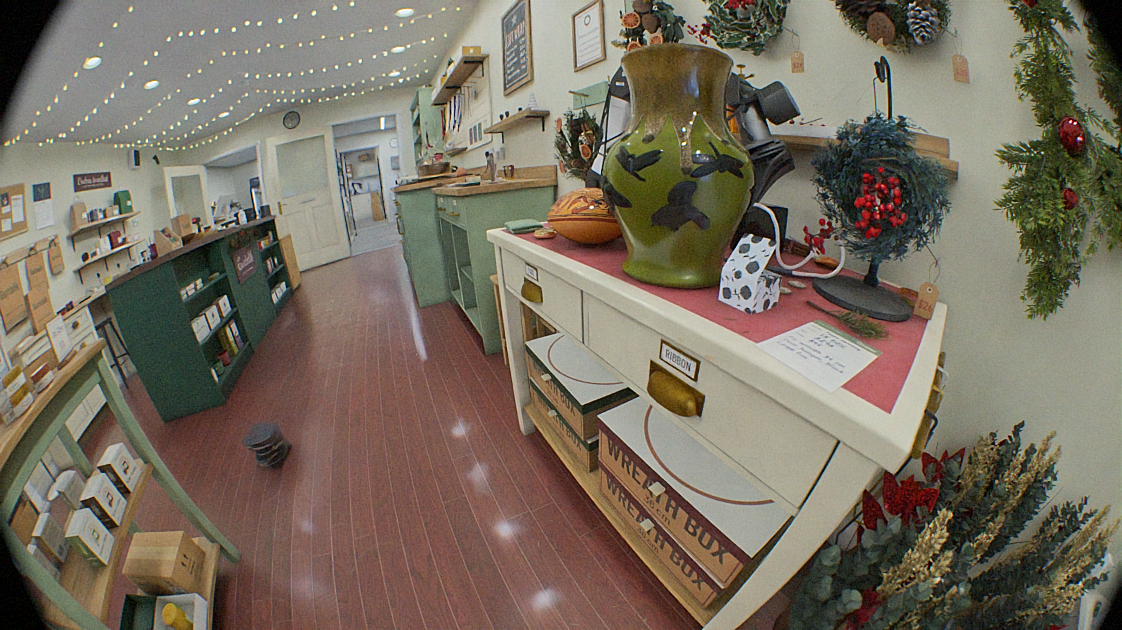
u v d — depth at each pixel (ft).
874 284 1.371
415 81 12.400
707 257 1.448
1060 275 0.461
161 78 2.725
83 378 0.643
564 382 2.861
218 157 9.159
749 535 1.389
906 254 1.511
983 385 1.096
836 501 0.775
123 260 4.702
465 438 4.002
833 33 1.339
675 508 1.779
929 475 1.069
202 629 0.869
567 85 4.254
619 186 1.383
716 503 1.604
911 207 0.978
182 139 6.917
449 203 5.743
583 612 2.113
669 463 1.904
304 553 2.278
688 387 1.332
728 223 1.340
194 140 7.836
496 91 6.519
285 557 2.167
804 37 1.537
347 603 1.940
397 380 5.153
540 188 5.190
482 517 2.979
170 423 3.460
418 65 10.398
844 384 0.791
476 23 6.614
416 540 2.674
